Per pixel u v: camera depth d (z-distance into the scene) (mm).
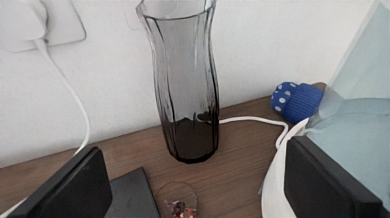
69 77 269
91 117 326
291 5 292
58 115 305
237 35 300
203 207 251
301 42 347
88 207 79
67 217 67
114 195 258
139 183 267
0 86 251
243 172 279
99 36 244
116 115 339
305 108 297
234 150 304
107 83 292
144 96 328
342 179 59
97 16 229
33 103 279
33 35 194
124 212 243
